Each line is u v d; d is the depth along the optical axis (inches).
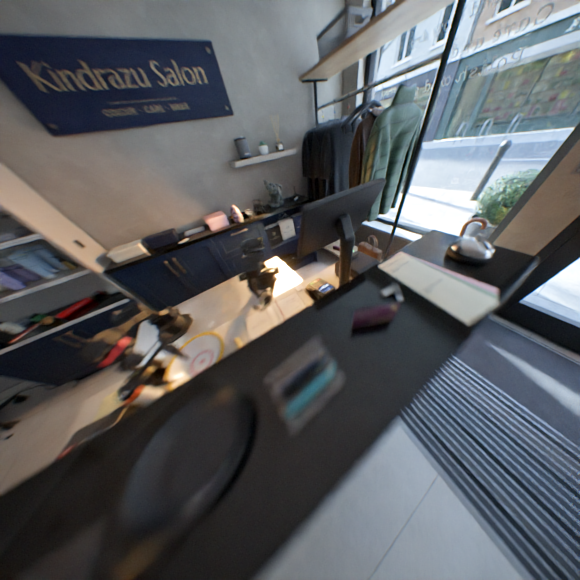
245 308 39.74
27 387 57.05
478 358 42.72
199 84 40.85
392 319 12.00
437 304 12.24
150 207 49.27
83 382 55.33
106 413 21.02
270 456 7.65
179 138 44.85
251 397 9.60
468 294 12.47
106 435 9.29
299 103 55.15
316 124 59.72
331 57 39.81
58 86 31.80
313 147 54.33
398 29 33.63
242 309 39.64
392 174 45.32
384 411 8.22
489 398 36.65
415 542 25.61
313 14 45.74
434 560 24.36
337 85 58.28
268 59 45.79
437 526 26.33
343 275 20.00
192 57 38.17
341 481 6.78
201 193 54.10
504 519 25.82
